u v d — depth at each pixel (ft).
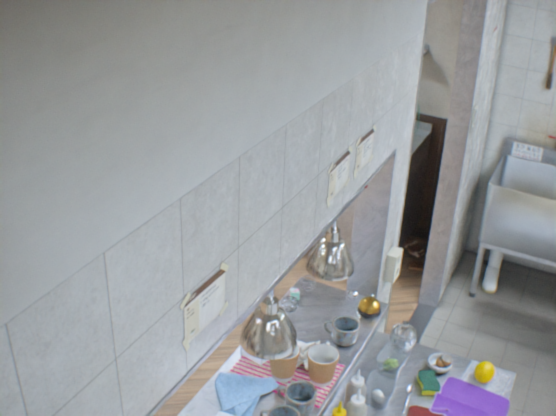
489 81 13.437
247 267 4.776
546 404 11.516
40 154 2.653
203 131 3.780
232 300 4.682
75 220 2.957
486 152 15.007
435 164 15.711
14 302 2.708
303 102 4.962
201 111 3.707
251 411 6.791
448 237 13.325
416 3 7.106
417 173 15.014
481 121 13.621
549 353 12.793
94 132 2.930
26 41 2.424
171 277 3.850
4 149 2.465
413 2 6.991
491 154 14.970
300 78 4.807
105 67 2.885
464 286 14.824
